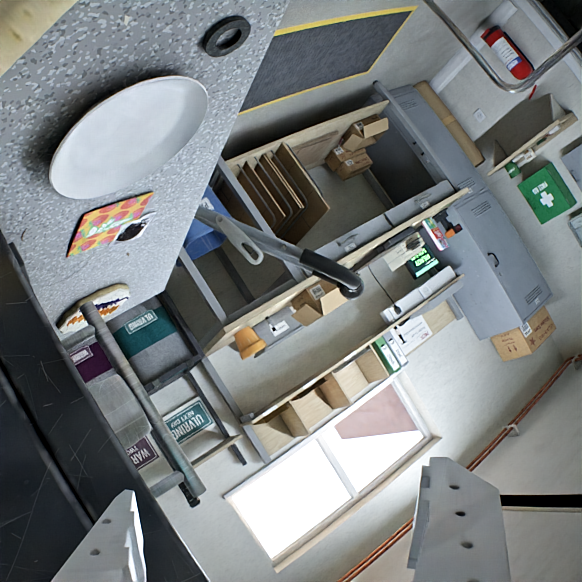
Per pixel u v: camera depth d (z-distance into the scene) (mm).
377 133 2996
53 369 235
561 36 2307
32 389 230
